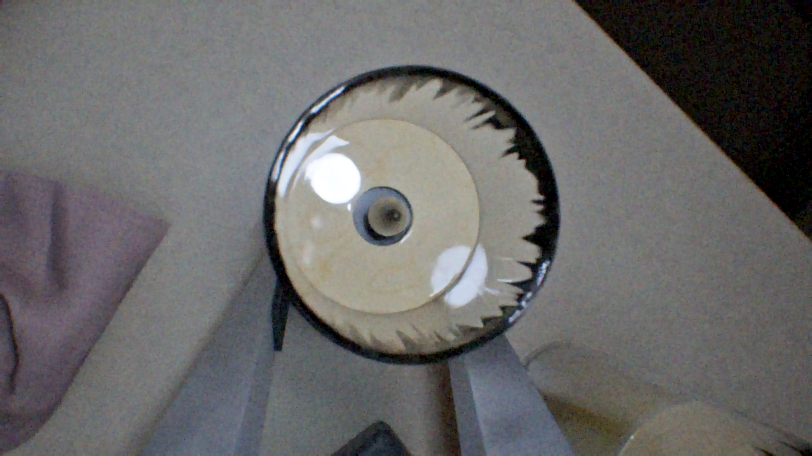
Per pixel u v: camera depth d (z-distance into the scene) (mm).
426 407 274
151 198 255
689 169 292
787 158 1129
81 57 250
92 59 250
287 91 263
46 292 234
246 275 261
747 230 298
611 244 287
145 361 255
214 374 147
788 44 1126
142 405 255
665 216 291
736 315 297
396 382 272
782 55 1124
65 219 239
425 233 171
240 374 147
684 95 1095
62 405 250
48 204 240
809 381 304
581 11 283
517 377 150
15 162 246
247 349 156
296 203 165
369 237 173
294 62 263
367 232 173
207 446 127
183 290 257
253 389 148
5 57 245
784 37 1124
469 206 172
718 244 295
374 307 169
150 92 254
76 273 233
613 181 286
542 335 282
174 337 257
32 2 247
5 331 245
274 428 264
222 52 258
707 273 295
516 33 278
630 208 288
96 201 237
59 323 228
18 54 246
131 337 254
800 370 303
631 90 287
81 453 252
